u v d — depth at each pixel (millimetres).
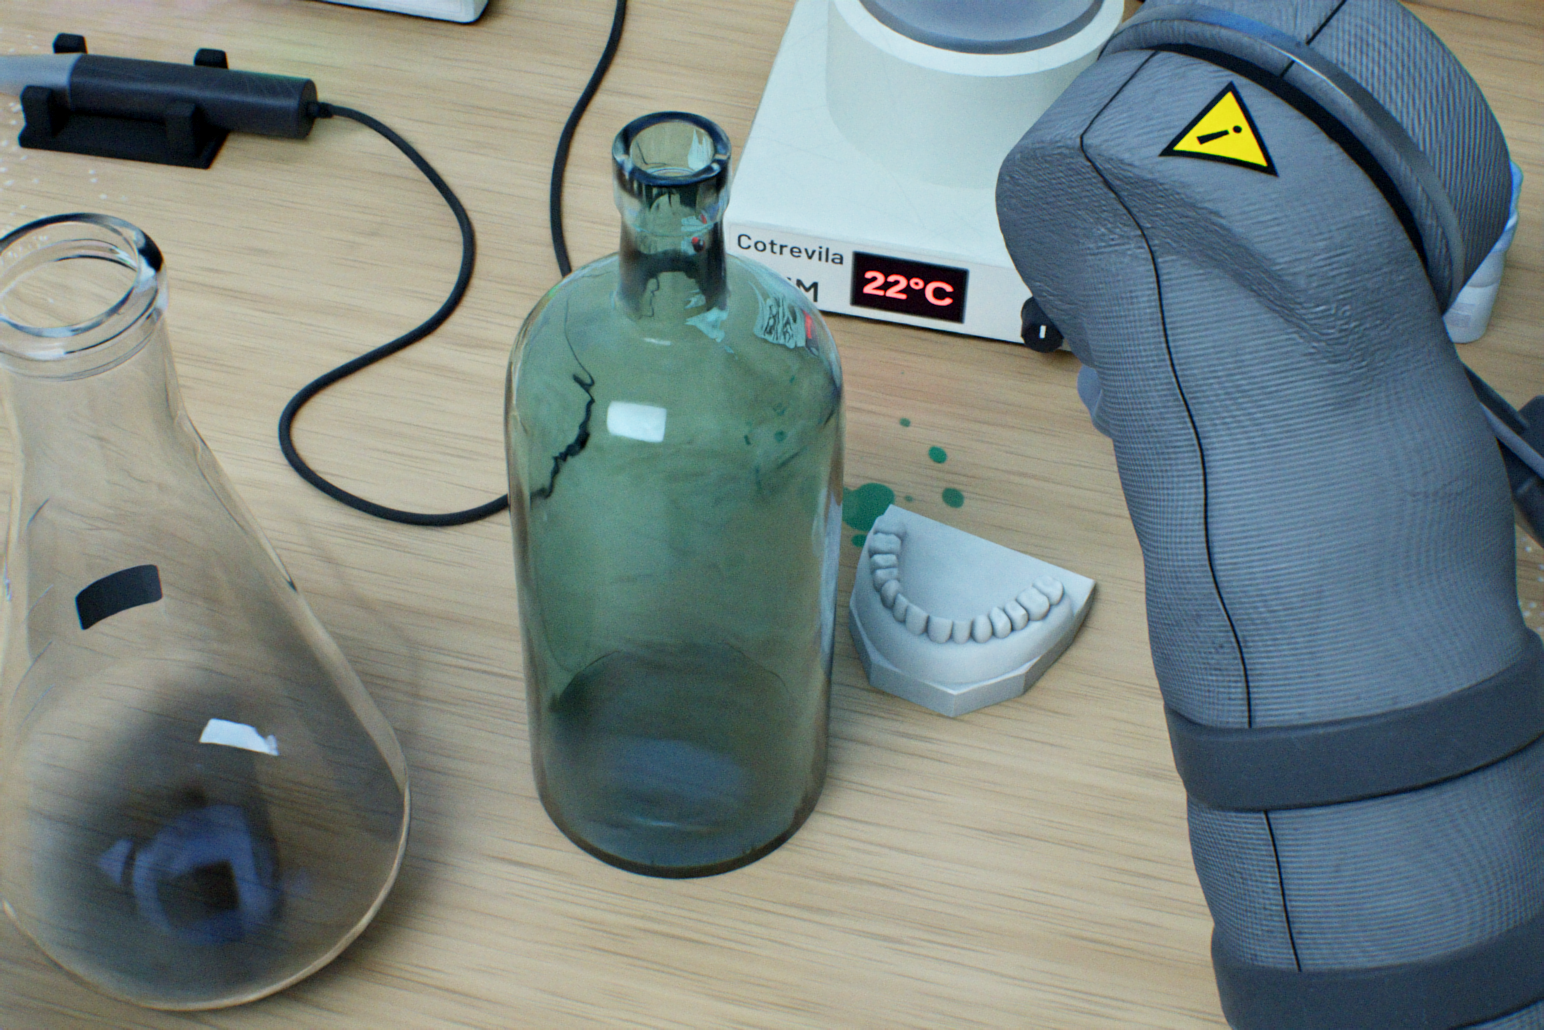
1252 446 452
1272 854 466
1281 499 451
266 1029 692
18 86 950
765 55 998
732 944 715
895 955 714
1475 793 458
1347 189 437
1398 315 446
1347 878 458
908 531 808
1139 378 463
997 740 767
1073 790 755
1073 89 464
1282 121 437
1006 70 840
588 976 707
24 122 964
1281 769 458
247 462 841
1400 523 449
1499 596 463
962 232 860
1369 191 439
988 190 875
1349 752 453
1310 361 443
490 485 836
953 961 713
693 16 1015
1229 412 452
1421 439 449
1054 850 740
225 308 893
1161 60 451
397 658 785
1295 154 435
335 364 874
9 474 835
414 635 791
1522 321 902
